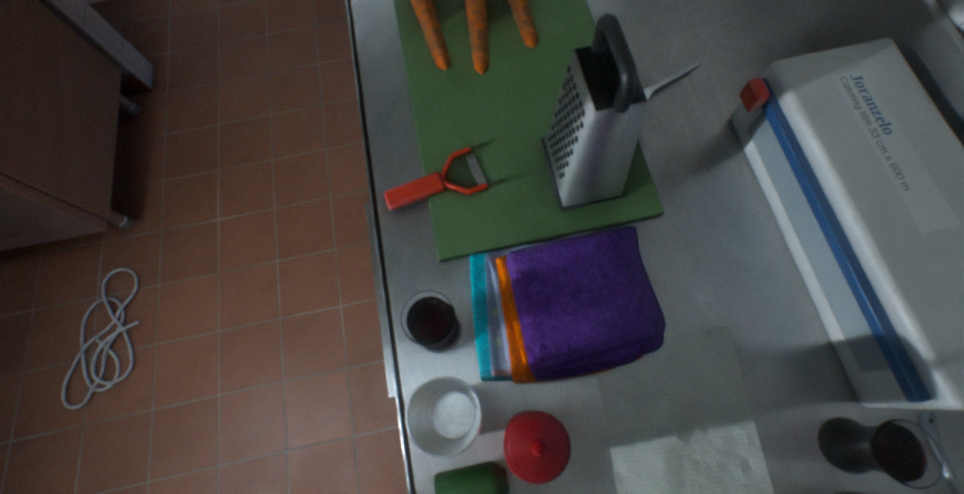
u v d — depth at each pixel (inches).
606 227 23.82
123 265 61.88
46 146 51.66
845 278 19.12
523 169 24.66
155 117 69.97
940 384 16.63
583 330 20.73
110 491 52.52
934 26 20.58
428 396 19.75
